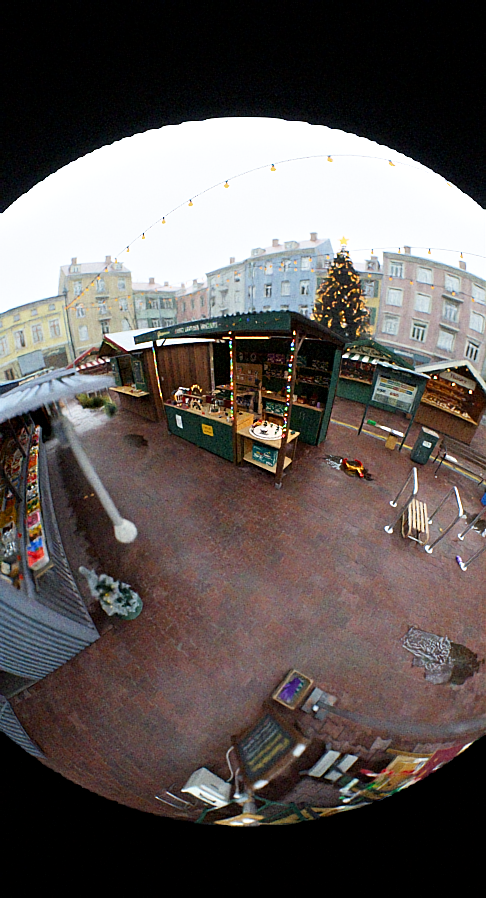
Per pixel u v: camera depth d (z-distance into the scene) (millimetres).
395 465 3752
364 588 1798
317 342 3481
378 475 3460
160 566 2059
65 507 2687
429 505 2738
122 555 2124
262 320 1608
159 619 1575
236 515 2723
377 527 2471
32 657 655
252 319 1661
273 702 997
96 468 3625
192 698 1007
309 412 3934
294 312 1422
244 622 1608
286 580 1961
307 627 1540
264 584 1930
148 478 3372
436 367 4452
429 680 788
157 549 2241
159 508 2798
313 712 881
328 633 1468
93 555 2066
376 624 1454
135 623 1504
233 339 2325
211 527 2549
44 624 809
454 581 1585
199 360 5631
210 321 1963
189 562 2127
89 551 2103
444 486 3134
